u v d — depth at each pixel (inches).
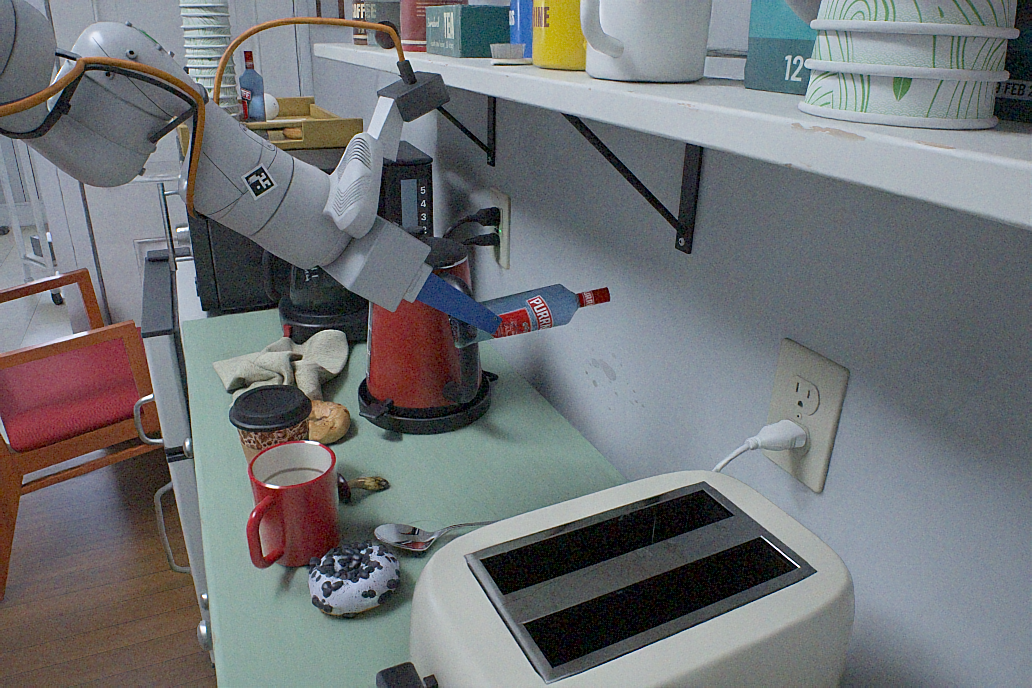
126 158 18.14
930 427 19.28
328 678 22.60
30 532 80.68
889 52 10.61
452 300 24.30
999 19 10.28
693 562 16.93
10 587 72.59
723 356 26.86
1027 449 16.90
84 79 17.02
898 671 21.37
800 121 11.24
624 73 17.63
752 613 15.43
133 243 92.40
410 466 33.68
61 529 81.38
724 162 25.21
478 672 13.95
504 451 35.03
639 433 33.09
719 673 14.36
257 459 27.32
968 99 10.67
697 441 29.12
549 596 15.78
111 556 77.56
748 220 24.56
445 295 23.99
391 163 42.41
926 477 19.61
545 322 26.85
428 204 44.15
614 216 32.27
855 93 11.13
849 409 21.77
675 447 30.61
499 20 28.28
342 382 41.32
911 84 10.64
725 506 18.88
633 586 16.24
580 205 34.90
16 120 15.61
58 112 16.11
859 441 21.59
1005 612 17.95
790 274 23.18
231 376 41.23
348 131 51.09
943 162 9.12
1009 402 17.16
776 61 15.95
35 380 75.89
